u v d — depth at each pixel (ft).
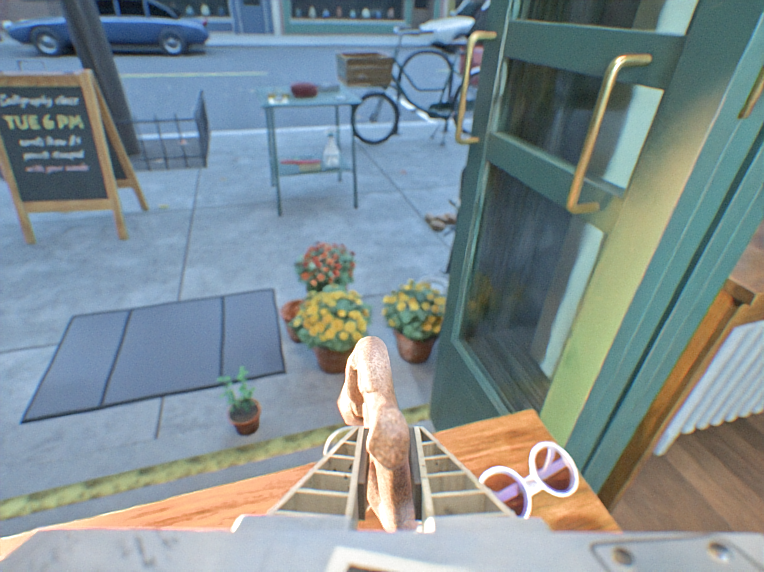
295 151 13.372
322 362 5.369
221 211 9.544
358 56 13.195
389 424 0.362
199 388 5.213
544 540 0.233
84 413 4.893
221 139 14.268
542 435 1.891
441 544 0.231
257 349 5.812
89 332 6.017
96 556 0.225
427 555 0.223
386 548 0.228
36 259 7.656
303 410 5.000
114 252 7.931
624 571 0.211
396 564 0.216
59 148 7.603
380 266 7.744
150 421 4.822
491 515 0.311
